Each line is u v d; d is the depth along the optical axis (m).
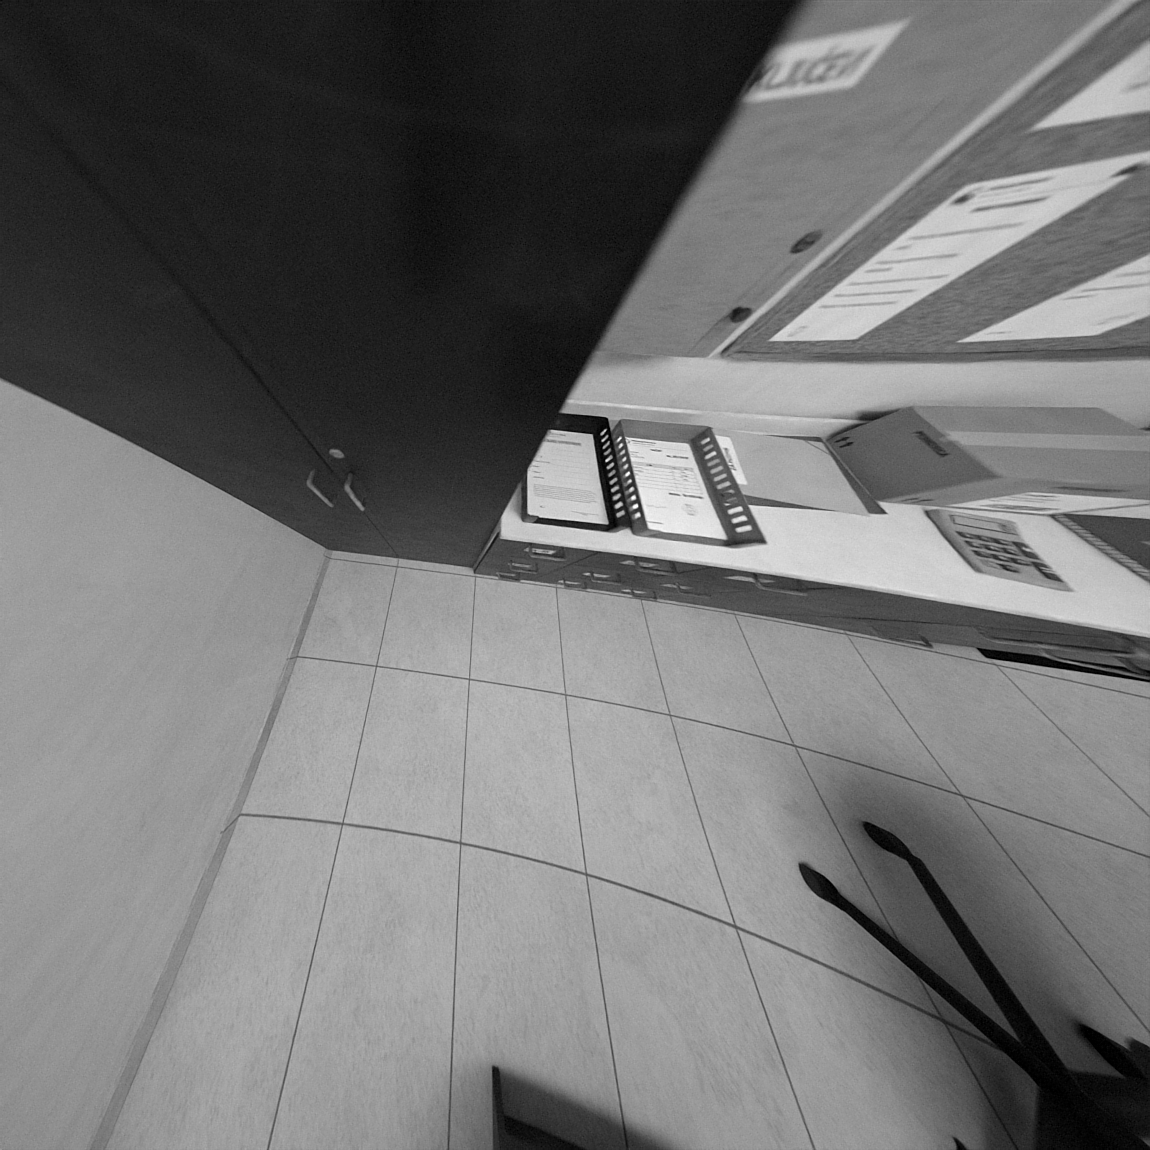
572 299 0.224
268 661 1.095
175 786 0.802
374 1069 0.894
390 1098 0.881
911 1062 0.964
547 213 0.182
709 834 1.086
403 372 0.311
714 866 1.057
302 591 1.273
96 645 0.577
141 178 0.199
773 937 1.012
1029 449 0.671
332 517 0.878
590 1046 0.916
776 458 0.807
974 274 0.541
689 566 0.774
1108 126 0.430
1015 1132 0.951
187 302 0.271
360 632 1.338
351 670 1.266
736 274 0.477
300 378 0.339
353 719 1.187
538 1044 0.912
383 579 1.457
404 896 0.995
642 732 1.196
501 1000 0.931
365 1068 0.894
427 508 0.700
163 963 0.907
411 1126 0.871
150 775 0.730
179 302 0.272
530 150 0.161
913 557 0.695
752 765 1.175
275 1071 0.896
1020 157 0.442
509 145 0.161
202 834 0.931
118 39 0.158
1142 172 0.463
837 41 0.325
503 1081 0.892
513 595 1.434
